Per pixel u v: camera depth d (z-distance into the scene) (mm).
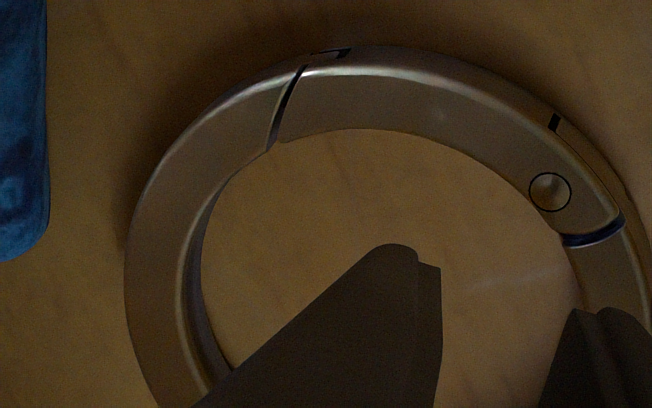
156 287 141
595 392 65
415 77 128
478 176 136
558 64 131
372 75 129
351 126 131
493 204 137
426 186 138
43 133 140
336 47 135
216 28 137
